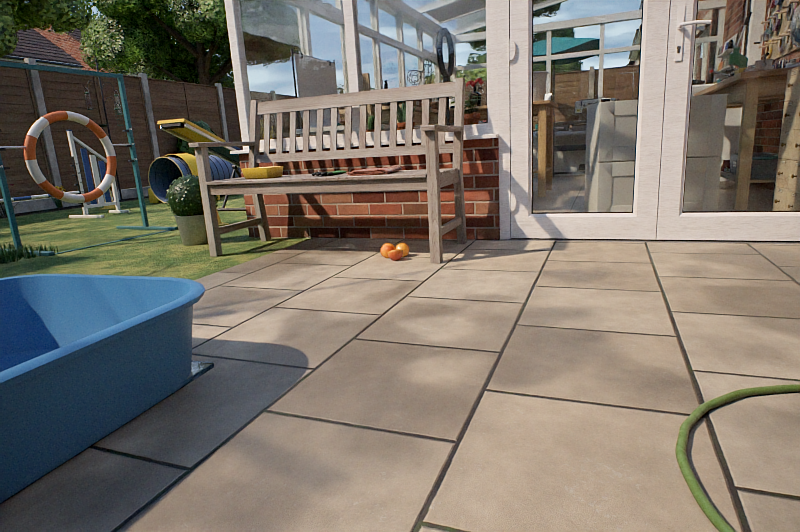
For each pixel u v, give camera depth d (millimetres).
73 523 821
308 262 2662
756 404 1052
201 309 1945
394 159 3061
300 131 3551
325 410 1132
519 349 1398
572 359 1316
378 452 964
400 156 3043
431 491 847
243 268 2611
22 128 6727
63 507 861
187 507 843
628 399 1102
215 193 2868
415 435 1013
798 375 1162
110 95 7903
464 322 1634
